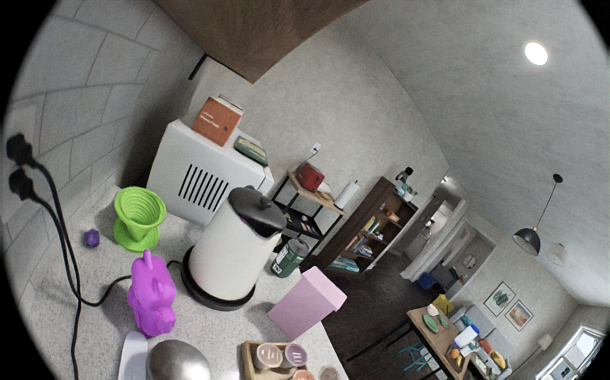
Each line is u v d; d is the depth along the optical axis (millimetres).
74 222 155
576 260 762
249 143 643
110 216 255
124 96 212
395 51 1397
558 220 965
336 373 311
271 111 1603
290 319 352
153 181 394
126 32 113
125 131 284
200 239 315
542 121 635
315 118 1780
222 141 470
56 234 98
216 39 226
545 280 1710
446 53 973
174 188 429
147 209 316
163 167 393
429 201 5139
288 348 279
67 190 124
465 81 1072
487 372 1143
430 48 1051
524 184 1311
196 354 140
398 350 1678
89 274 142
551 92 427
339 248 2446
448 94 1401
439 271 4969
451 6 571
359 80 1730
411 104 2079
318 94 1673
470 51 778
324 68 1564
